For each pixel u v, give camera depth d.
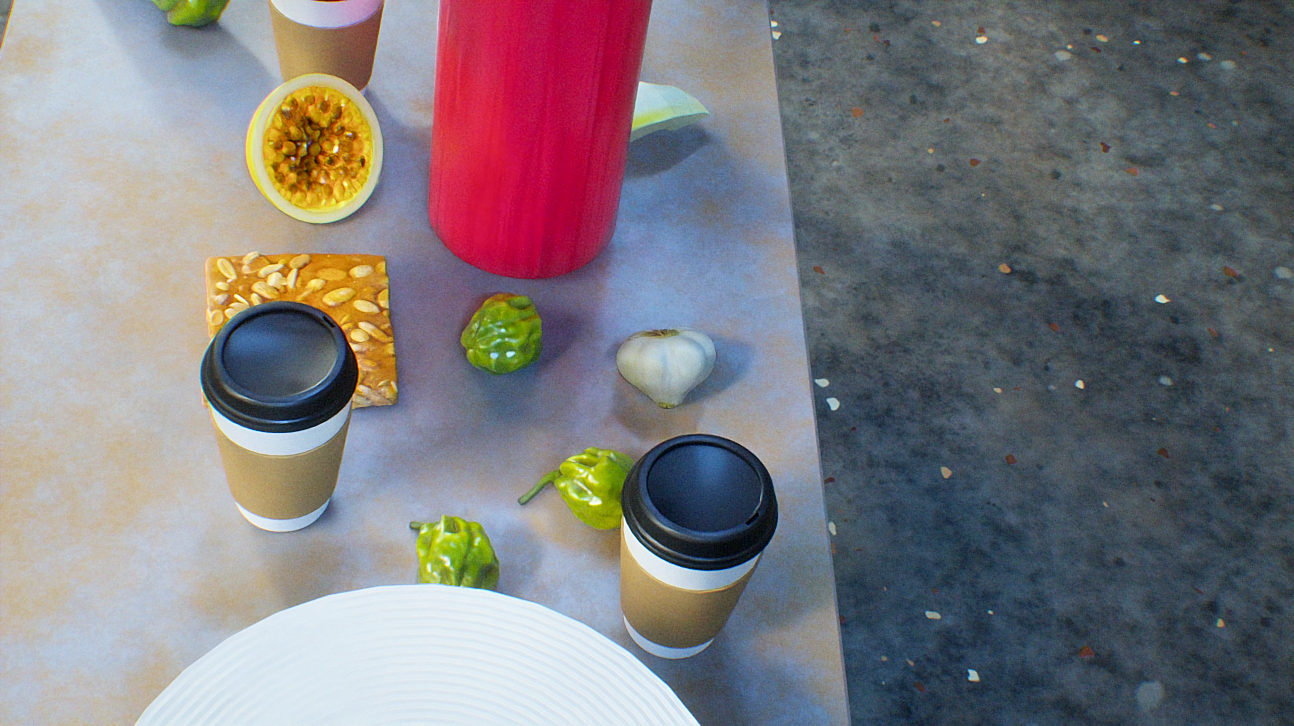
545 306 1.007
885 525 1.842
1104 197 2.175
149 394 0.939
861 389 1.947
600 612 0.891
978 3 2.371
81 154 1.035
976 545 1.840
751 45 1.161
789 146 2.164
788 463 0.960
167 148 1.046
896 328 2.007
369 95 1.092
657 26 1.162
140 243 1.000
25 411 0.923
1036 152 2.209
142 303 0.975
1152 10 2.405
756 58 1.154
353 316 0.975
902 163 2.169
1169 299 2.084
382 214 1.035
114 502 0.896
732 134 1.109
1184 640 1.799
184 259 0.997
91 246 0.995
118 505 0.896
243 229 1.015
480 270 1.018
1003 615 1.792
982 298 2.050
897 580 1.802
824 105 2.216
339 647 0.748
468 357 0.957
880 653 1.748
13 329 0.954
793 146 2.165
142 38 1.099
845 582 1.794
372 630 0.755
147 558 0.879
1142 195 2.185
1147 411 1.976
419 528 0.904
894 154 2.177
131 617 0.859
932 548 1.831
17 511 0.887
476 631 0.761
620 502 0.899
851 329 1.998
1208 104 2.302
